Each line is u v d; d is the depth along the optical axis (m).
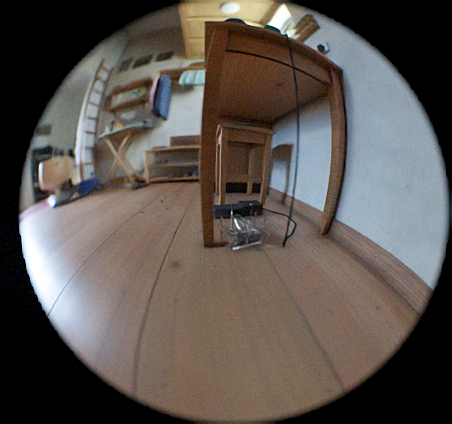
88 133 0.925
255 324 0.154
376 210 0.235
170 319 0.146
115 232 0.359
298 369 0.065
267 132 0.610
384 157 0.180
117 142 1.316
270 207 0.742
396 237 0.155
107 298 0.131
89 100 0.607
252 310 0.181
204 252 0.336
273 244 0.385
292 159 0.702
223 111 0.720
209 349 0.109
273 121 0.865
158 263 0.270
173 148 1.342
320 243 0.382
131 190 1.126
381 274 0.177
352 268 0.243
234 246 0.372
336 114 0.277
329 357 0.065
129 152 1.516
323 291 0.200
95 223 0.388
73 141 1.695
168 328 0.129
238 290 0.225
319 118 0.419
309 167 0.563
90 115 0.792
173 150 1.502
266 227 0.496
